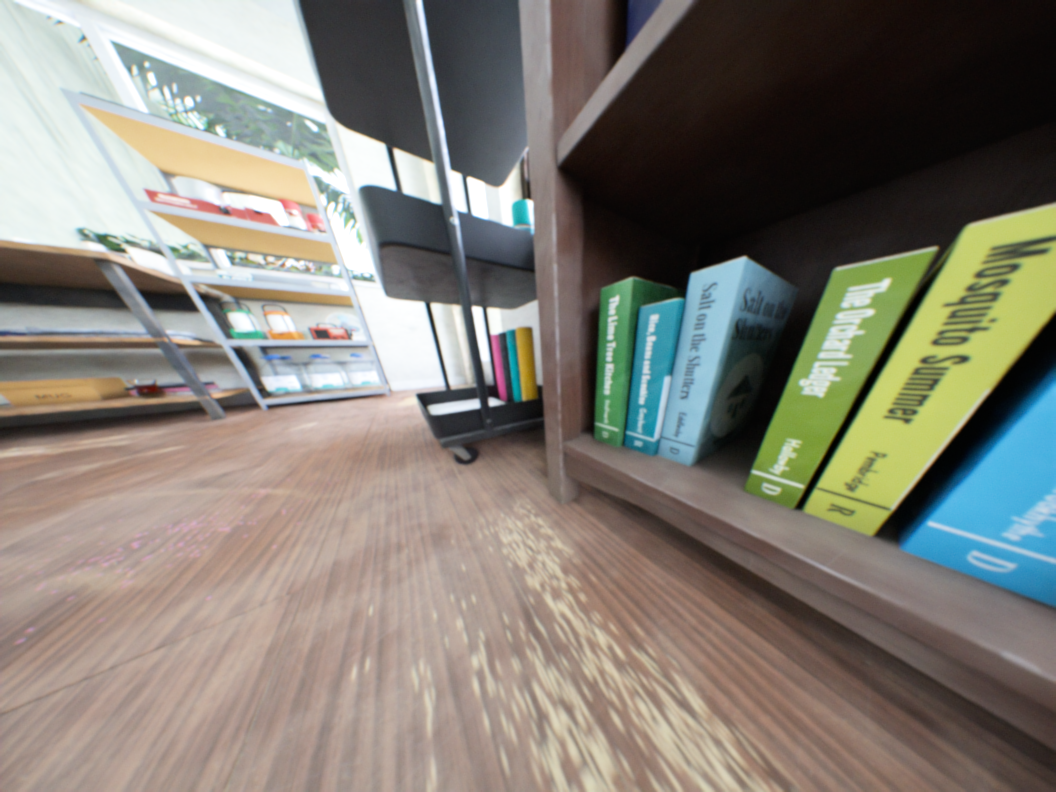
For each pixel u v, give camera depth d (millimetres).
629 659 157
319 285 1332
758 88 126
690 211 235
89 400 870
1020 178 164
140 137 816
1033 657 76
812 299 257
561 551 245
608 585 207
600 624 178
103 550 271
